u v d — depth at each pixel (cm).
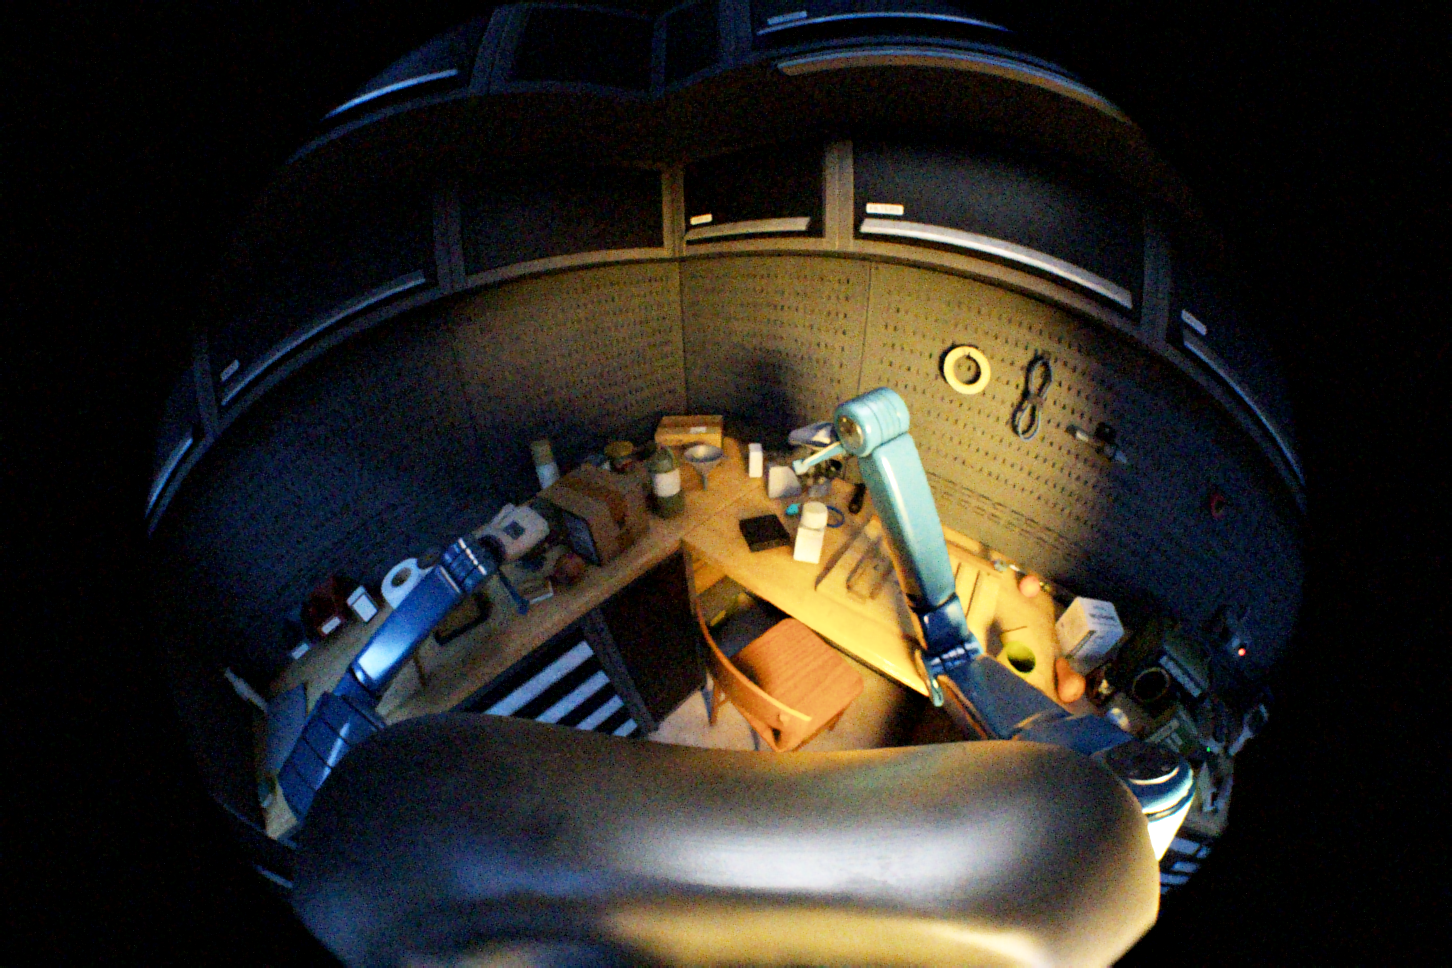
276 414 33.2
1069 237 25.8
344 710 11.5
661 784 7.3
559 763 7.5
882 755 9.2
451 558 45.1
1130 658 45.5
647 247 79.2
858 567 81.6
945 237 41.8
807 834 5.7
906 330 75.3
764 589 80.1
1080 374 48.9
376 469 69.7
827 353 94.3
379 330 50.1
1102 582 62.5
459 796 5.3
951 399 83.1
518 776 6.6
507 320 77.2
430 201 33.4
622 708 110.4
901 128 31.3
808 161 48.0
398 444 68.1
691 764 8.6
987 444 75.5
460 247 45.2
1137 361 35.1
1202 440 26.0
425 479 78.5
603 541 82.3
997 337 65.0
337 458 54.0
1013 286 44.2
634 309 106.0
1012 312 54.0
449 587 44.5
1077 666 54.3
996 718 26.9
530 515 66.4
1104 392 45.9
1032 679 55.1
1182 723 20.8
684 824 6.0
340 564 62.2
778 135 46.2
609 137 42.4
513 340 81.8
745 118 38.8
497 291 70.3
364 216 22.6
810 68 17.0
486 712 65.4
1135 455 44.9
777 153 50.0
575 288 87.1
